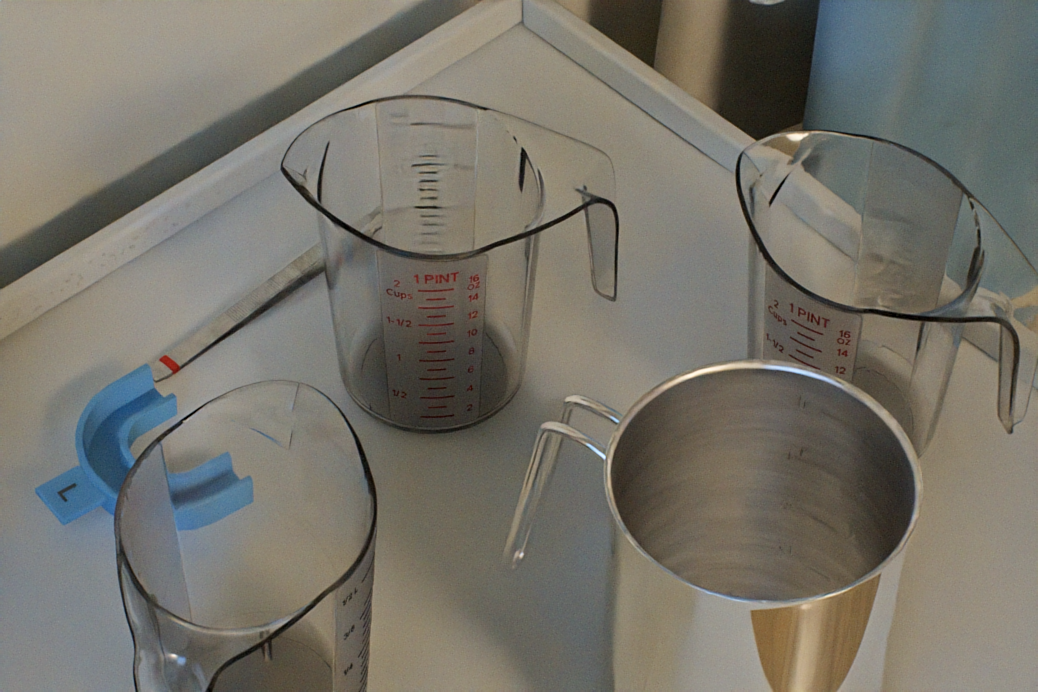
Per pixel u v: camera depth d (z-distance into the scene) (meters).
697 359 1.217
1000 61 1.442
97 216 1.302
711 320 1.233
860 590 0.968
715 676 0.992
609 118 1.319
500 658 1.109
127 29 1.245
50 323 1.229
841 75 1.371
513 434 1.188
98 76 1.249
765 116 1.510
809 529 1.083
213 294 1.241
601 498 1.164
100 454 1.174
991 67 1.432
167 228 1.258
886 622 1.007
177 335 1.224
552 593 1.131
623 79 1.320
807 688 0.997
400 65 1.314
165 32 1.264
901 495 1.012
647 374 1.211
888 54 1.364
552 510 1.160
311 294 1.241
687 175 1.294
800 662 0.984
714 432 1.050
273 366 1.212
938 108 1.435
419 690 1.099
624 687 1.037
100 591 1.130
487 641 1.115
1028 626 1.122
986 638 1.118
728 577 1.116
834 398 1.026
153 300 1.238
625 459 1.019
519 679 1.103
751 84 1.487
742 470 1.068
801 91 1.508
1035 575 1.139
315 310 1.235
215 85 1.309
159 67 1.274
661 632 0.991
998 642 1.117
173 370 1.207
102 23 1.231
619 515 0.979
